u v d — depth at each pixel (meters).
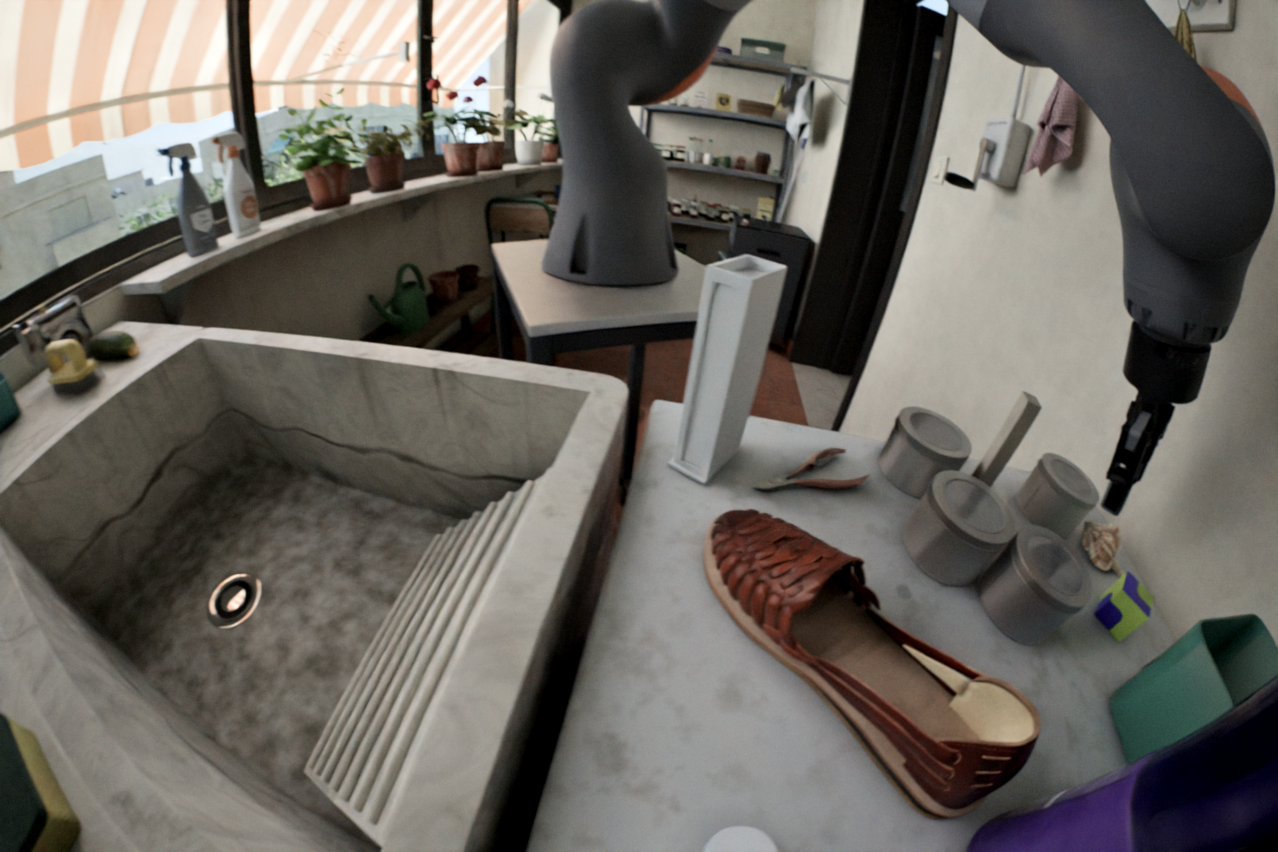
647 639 0.240
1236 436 0.177
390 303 1.360
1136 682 0.152
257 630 0.374
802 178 2.570
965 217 0.764
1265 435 0.139
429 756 0.149
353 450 0.522
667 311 0.560
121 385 0.349
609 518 0.441
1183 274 0.130
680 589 0.270
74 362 0.299
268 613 0.395
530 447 0.452
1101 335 0.395
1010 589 0.233
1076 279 0.442
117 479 0.345
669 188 3.373
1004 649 0.225
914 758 0.152
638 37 0.429
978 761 0.125
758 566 0.246
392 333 1.492
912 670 0.207
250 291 0.931
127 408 0.356
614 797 0.166
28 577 0.152
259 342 0.449
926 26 1.181
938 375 0.878
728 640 0.242
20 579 0.130
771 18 2.327
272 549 0.468
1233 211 0.073
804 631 0.239
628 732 0.195
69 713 0.087
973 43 0.603
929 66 1.303
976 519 0.303
